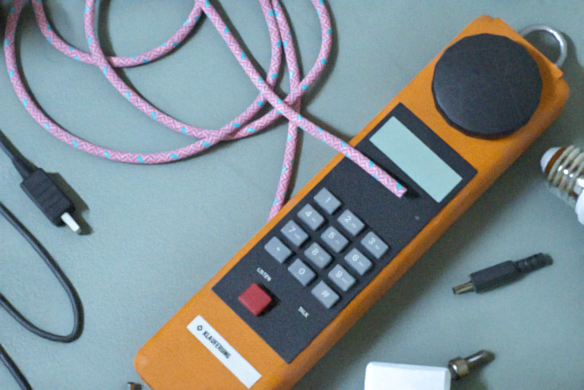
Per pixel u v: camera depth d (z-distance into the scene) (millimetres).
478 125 722
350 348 740
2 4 795
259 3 790
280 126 772
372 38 783
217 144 770
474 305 744
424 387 707
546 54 778
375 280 715
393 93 775
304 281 711
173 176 766
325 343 713
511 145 732
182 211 761
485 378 734
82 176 768
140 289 751
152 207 762
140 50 785
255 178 765
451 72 730
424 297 746
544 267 748
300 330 708
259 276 716
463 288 741
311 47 783
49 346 745
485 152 729
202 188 764
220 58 783
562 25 782
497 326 741
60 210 753
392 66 779
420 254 738
